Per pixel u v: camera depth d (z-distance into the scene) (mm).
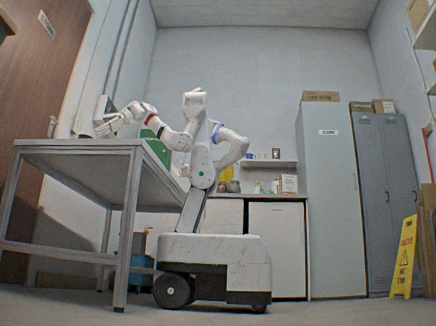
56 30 1997
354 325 922
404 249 2218
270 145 3665
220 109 3890
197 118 1846
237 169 3565
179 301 1450
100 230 2745
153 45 4346
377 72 4017
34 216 1794
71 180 1939
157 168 1628
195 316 1233
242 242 1552
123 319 940
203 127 2044
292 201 2909
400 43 3300
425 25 2025
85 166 1695
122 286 1157
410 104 3124
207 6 4123
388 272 2590
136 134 3756
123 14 3193
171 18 4332
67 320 756
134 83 3644
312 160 3043
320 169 3002
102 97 2697
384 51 3758
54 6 1942
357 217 2791
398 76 3395
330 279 2581
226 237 1565
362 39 4267
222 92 3989
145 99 4004
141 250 2832
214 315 1316
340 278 2578
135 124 3715
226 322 1079
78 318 822
